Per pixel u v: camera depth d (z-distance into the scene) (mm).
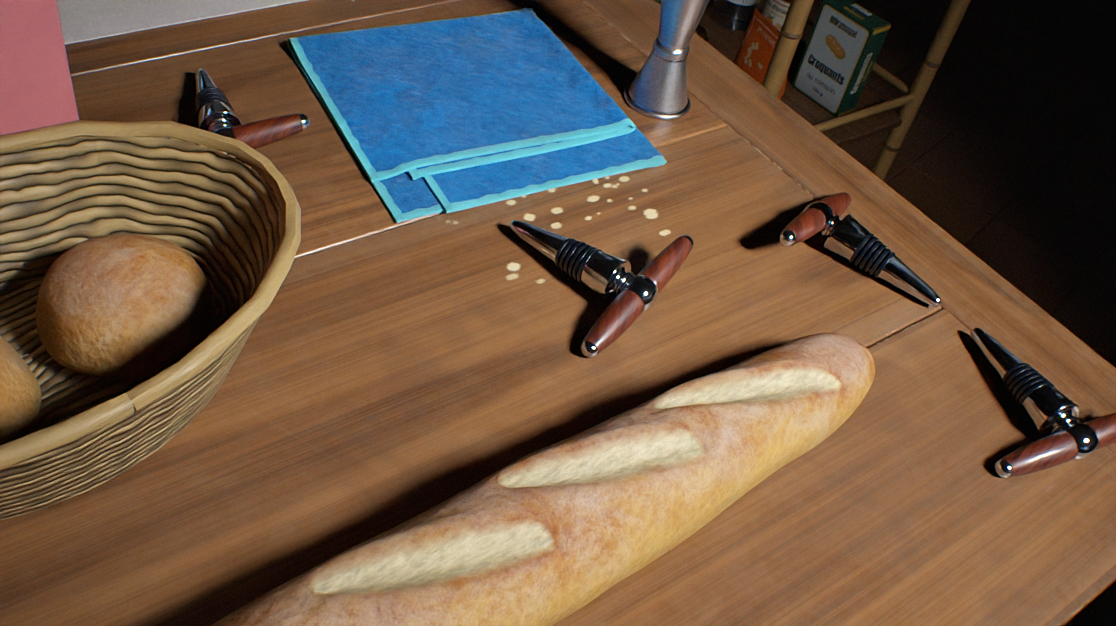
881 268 566
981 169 2096
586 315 519
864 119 1692
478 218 559
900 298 569
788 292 557
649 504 391
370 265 519
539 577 361
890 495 467
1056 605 438
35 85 473
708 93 691
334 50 639
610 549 380
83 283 416
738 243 581
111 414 347
